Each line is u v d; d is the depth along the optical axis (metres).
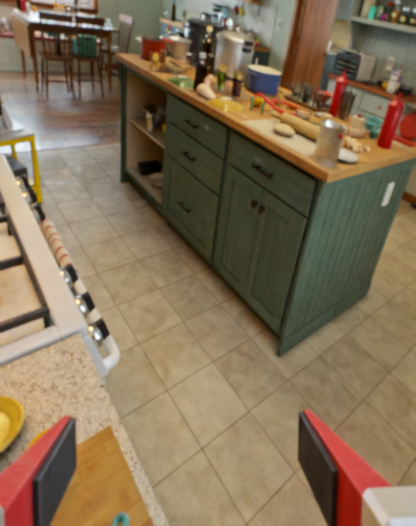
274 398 1.765
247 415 1.667
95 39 5.128
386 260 3.016
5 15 5.795
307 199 1.612
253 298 2.058
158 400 1.652
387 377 1.995
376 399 1.863
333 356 2.052
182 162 2.403
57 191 3.003
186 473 1.423
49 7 6.147
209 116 2.107
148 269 2.391
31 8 5.970
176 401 1.663
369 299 2.541
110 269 2.326
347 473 0.098
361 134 1.996
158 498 1.337
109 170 3.492
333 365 1.998
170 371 1.787
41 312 0.592
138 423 1.550
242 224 2.027
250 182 1.897
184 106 2.262
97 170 3.447
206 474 1.432
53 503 0.108
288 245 1.769
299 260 1.745
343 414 1.759
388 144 1.897
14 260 0.683
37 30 4.874
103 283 2.210
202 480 1.412
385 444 1.669
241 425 1.623
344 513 0.099
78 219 2.724
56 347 0.581
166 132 2.537
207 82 2.185
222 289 2.356
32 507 0.097
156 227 2.819
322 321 2.197
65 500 0.416
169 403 1.649
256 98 2.161
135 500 0.428
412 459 1.632
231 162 1.992
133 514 0.417
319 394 1.828
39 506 0.098
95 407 0.512
